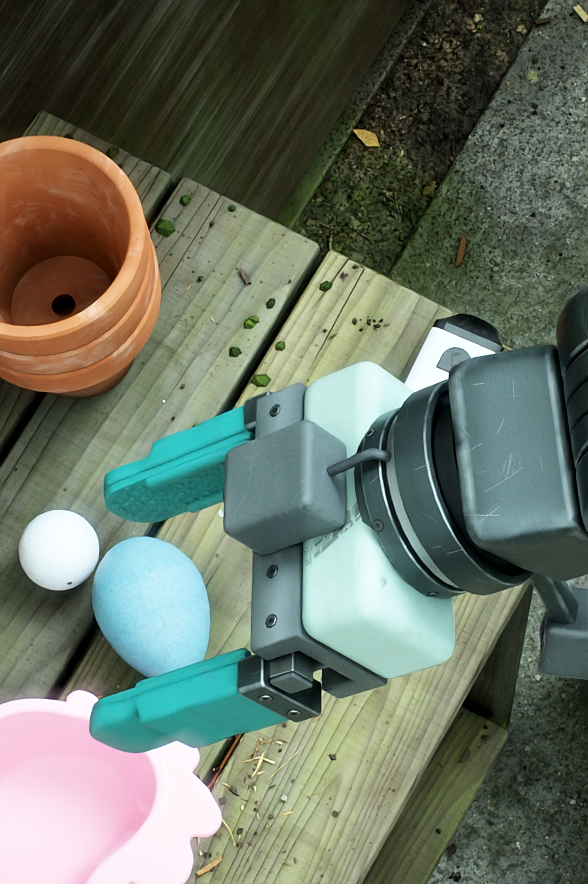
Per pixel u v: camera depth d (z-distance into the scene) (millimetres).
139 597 1136
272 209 2055
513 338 2057
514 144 2117
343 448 720
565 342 675
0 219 1148
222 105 1789
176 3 1576
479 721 1689
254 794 1161
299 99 1961
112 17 1472
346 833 1152
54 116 1290
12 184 1132
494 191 2104
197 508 810
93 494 1217
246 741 1170
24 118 1427
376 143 2128
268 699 725
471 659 1176
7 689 1187
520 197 2100
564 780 1932
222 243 1258
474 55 2153
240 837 1154
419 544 696
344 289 1245
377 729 1168
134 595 1136
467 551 688
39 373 1128
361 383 732
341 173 2123
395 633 702
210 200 1266
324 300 1243
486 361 697
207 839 1156
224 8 1681
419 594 712
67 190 1140
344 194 2116
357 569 698
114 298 1082
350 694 743
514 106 2129
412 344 1232
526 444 682
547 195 2099
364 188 2117
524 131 2121
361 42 2068
